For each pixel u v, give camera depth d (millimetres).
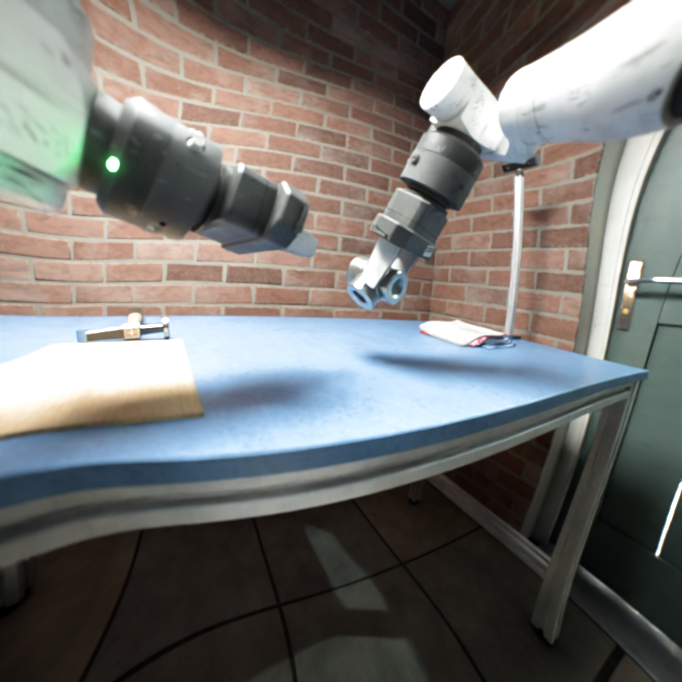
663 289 693
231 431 201
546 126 208
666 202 692
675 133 691
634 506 757
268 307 1141
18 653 620
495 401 298
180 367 317
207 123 892
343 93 1063
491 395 317
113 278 876
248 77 906
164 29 784
